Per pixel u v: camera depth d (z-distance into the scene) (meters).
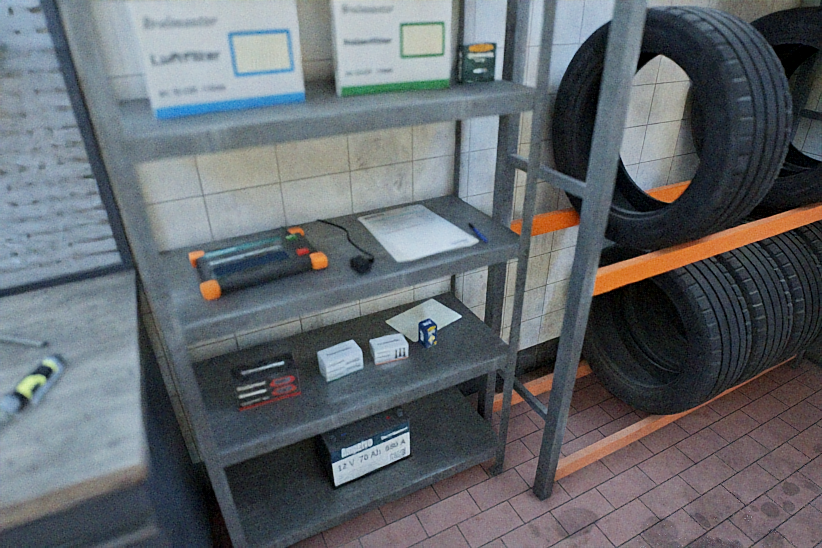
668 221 1.313
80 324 1.042
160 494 0.915
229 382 1.398
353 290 1.139
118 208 1.197
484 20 1.403
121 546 0.851
